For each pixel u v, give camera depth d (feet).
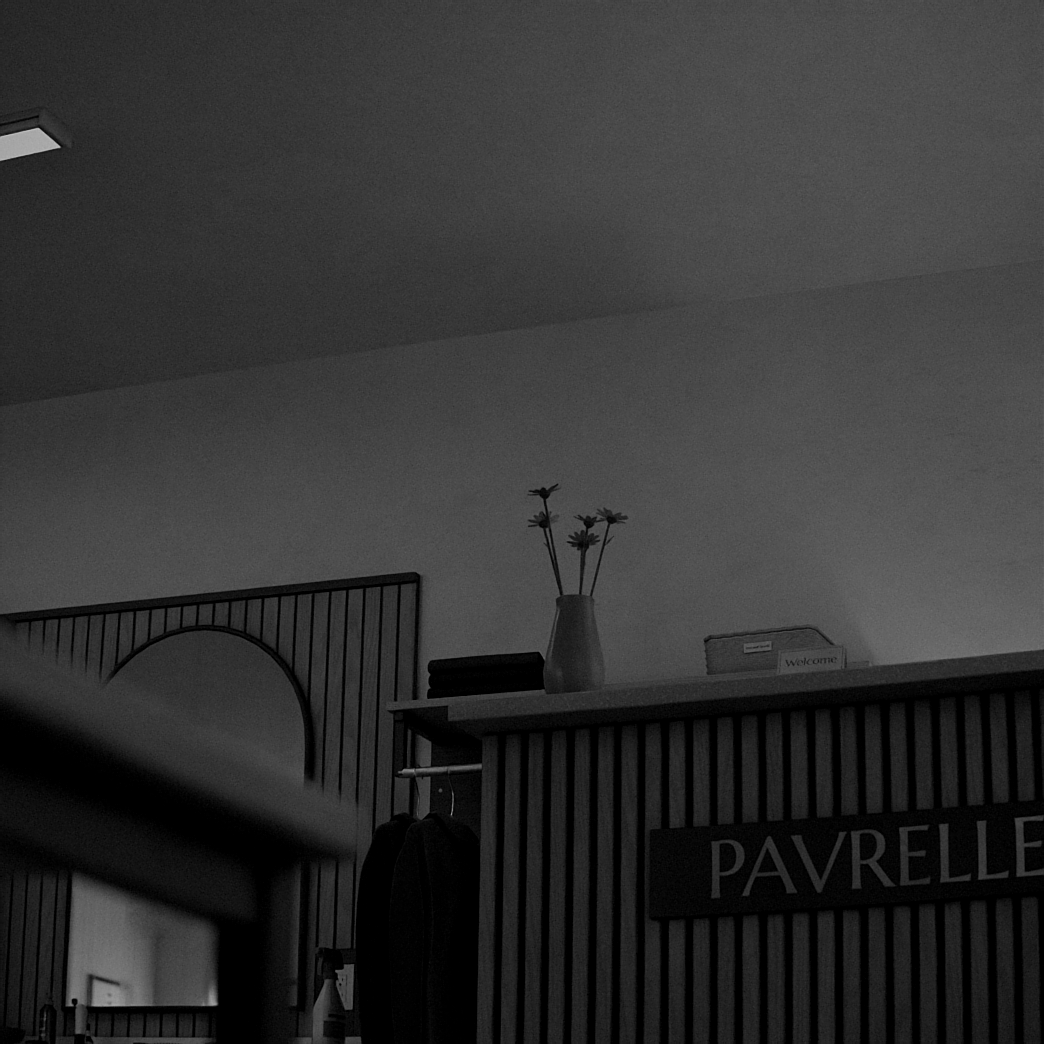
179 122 16.449
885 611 17.859
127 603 20.364
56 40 15.315
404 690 19.095
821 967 10.037
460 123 16.442
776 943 10.150
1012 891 9.786
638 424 19.187
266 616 19.814
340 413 20.305
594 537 11.635
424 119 16.392
